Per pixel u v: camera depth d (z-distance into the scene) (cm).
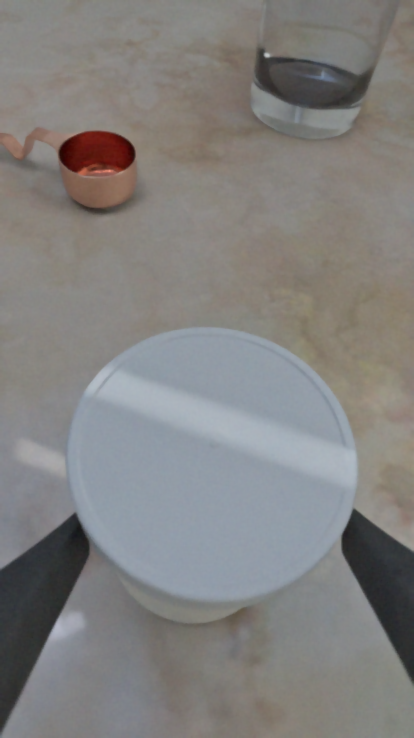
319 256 28.4
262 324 25.5
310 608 18.4
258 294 26.5
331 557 19.5
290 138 34.5
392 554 10.6
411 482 21.4
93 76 36.8
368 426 22.7
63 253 27.0
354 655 17.7
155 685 16.7
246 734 16.2
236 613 18.1
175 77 37.7
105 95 35.6
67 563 11.6
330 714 16.7
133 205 29.6
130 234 28.2
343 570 19.2
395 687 17.3
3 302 24.9
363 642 17.9
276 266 27.8
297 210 30.5
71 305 25.2
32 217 28.3
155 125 34.1
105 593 18.1
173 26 42.0
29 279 25.9
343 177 32.6
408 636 8.9
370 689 17.2
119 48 39.3
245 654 17.4
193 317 25.3
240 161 32.7
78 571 12.5
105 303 25.4
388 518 20.5
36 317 24.6
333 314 26.2
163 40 40.6
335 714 16.7
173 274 26.8
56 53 38.2
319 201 31.1
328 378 24.0
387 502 20.8
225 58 39.8
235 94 37.0
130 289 26.0
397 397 23.7
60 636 17.3
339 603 18.6
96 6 42.9
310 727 16.4
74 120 33.7
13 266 26.3
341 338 25.4
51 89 35.5
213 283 26.7
